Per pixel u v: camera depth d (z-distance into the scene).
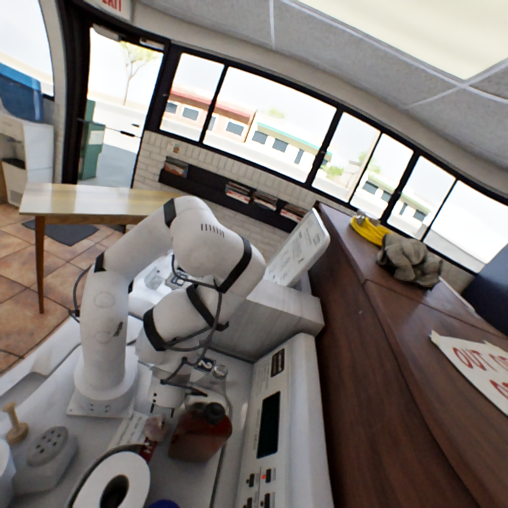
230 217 2.418
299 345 0.584
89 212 1.312
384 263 0.610
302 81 1.812
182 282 0.683
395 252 0.569
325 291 0.750
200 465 0.402
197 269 0.328
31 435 0.353
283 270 0.896
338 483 0.326
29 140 1.963
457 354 0.351
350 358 0.469
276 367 0.585
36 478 0.293
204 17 1.537
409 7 0.841
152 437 0.395
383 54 1.139
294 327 0.639
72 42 1.883
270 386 0.547
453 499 0.205
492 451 0.207
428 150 1.903
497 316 1.952
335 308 0.636
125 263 0.418
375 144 1.988
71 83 2.009
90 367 0.363
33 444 0.288
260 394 0.553
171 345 0.395
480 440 0.212
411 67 1.137
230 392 0.581
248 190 2.145
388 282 0.536
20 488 0.301
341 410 0.412
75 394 0.420
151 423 0.410
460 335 0.431
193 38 1.740
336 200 2.255
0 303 1.349
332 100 1.879
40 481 0.300
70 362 0.475
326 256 0.860
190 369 0.447
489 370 0.343
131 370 0.458
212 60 1.846
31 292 1.508
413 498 0.231
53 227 2.228
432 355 0.322
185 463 0.396
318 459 0.332
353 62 1.378
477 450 0.200
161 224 0.405
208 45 1.756
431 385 0.258
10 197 2.212
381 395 0.333
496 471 0.191
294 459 0.342
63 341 0.509
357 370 0.427
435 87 1.209
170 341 0.383
